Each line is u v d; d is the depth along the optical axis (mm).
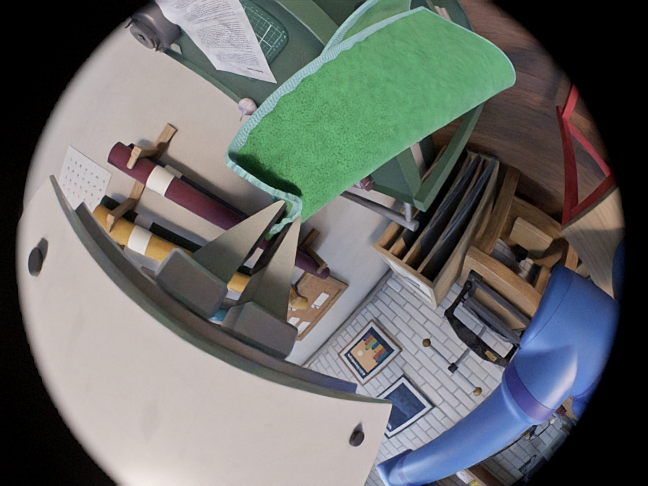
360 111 74
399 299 1308
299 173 84
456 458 124
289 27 89
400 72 65
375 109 74
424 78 65
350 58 54
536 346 104
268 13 66
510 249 844
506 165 581
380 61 60
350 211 901
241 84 270
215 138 435
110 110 147
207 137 419
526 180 508
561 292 83
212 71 239
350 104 71
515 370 129
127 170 229
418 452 226
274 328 52
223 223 450
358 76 63
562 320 70
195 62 203
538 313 113
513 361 149
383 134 80
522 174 511
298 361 1489
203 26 76
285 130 69
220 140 448
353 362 1306
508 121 367
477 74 55
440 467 137
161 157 363
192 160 431
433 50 56
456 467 110
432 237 817
